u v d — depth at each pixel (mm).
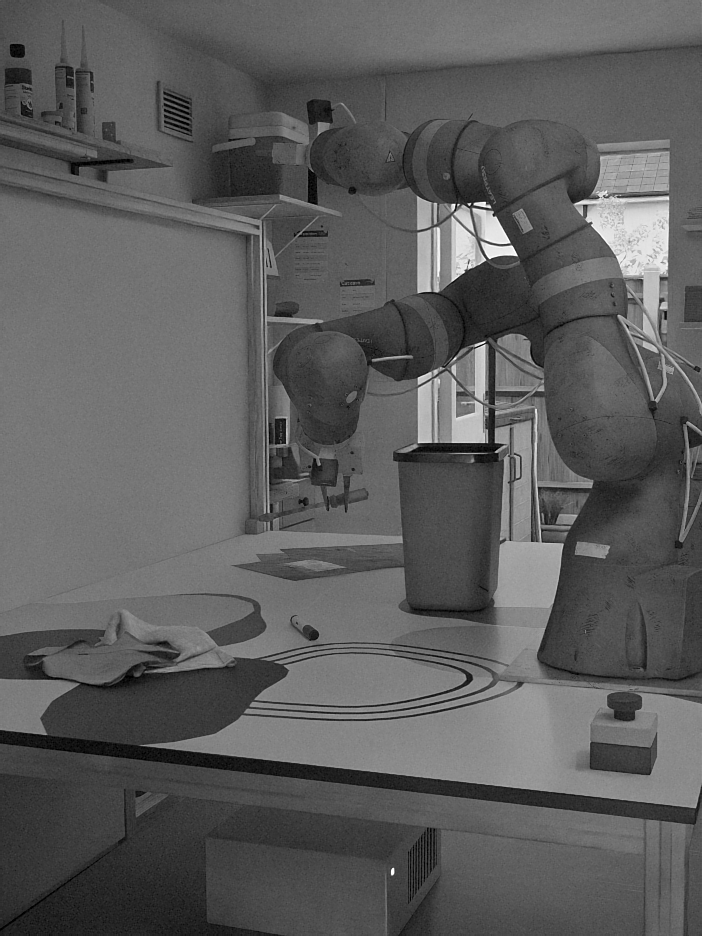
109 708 1679
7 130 3043
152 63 4119
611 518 1836
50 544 2464
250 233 3228
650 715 1441
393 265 4875
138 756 1520
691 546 2344
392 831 2271
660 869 1330
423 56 4536
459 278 2255
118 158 3610
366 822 2316
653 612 1786
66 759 1568
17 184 2287
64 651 1956
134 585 2585
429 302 2106
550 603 2365
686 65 4431
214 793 1500
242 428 3297
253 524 3311
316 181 4643
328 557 2903
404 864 2240
